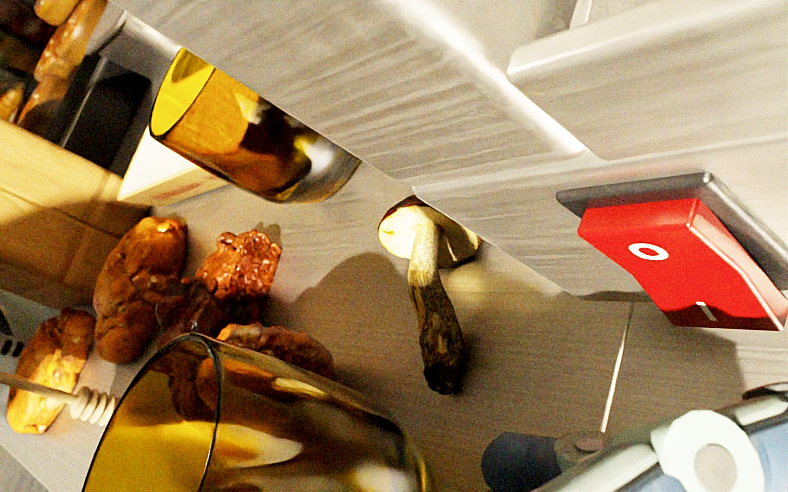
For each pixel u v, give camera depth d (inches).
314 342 11.03
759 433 3.52
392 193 12.54
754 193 4.32
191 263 18.42
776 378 6.41
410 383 10.10
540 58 3.68
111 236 22.26
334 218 13.73
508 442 5.02
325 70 4.52
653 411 7.17
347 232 13.15
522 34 4.17
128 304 18.42
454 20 3.87
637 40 3.24
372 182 13.22
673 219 4.46
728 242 4.63
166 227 19.59
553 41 3.66
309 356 10.93
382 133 5.13
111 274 19.19
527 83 3.81
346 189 13.85
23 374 21.97
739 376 6.67
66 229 21.45
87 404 17.24
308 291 13.32
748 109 3.44
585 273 6.59
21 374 21.98
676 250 4.73
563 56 3.56
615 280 6.52
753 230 4.61
